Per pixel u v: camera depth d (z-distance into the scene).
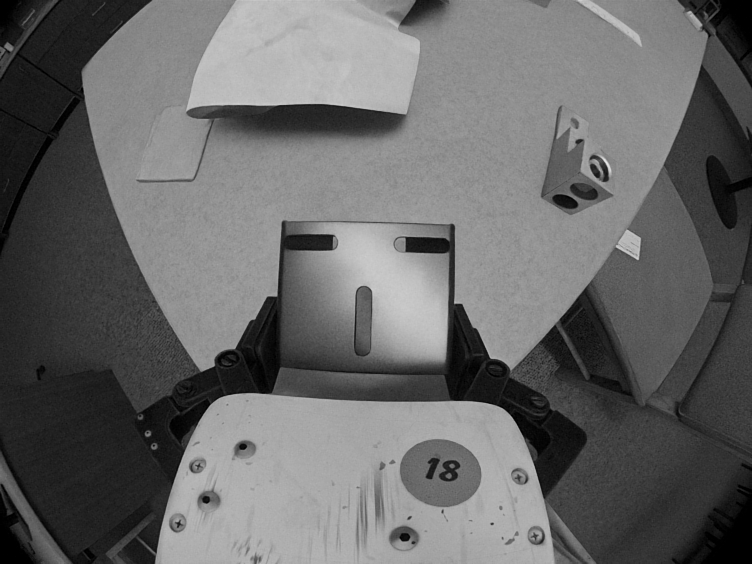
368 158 0.189
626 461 0.821
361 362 0.128
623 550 0.742
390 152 0.189
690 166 0.900
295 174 0.191
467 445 0.068
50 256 1.026
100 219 1.012
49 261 1.024
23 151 0.873
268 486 0.054
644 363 0.414
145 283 0.973
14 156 0.817
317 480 0.057
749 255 0.819
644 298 0.419
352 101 0.150
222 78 0.143
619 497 0.801
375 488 0.056
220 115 0.174
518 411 0.095
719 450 0.730
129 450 0.758
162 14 0.221
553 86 0.189
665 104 0.183
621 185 0.180
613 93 0.186
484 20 0.196
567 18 0.195
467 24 0.196
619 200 0.179
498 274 0.180
